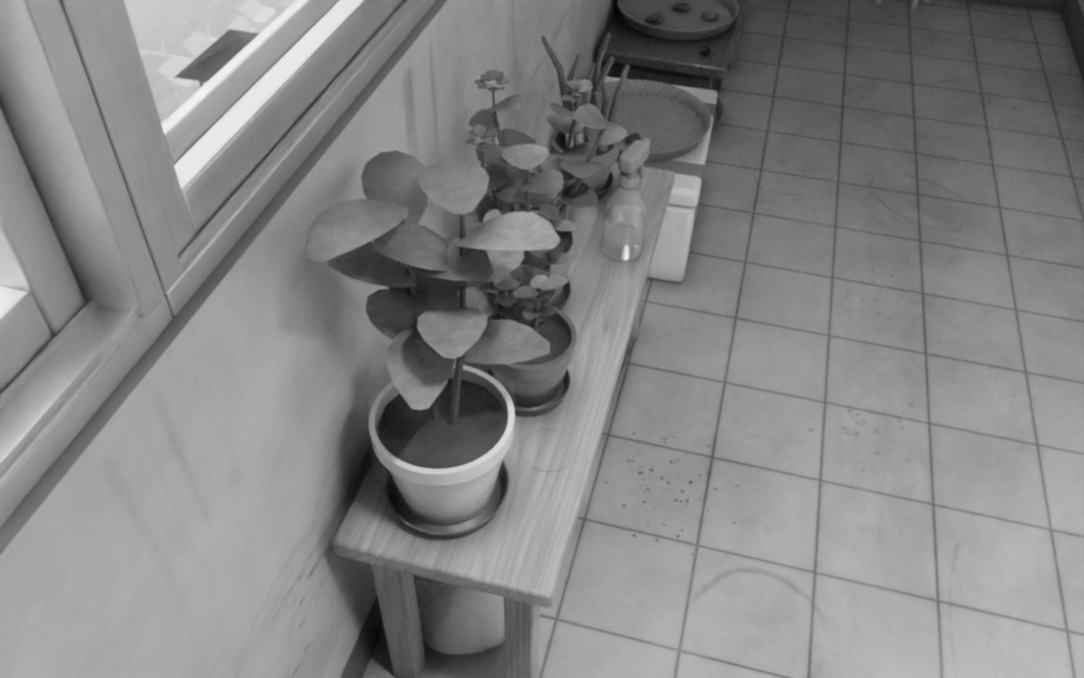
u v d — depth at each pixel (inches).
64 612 26.48
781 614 59.26
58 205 26.01
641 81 86.28
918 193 93.73
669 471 67.47
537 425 49.97
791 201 92.34
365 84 40.90
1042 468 68.27
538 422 50.13
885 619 59.13
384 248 34.98
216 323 31.57
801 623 58.83
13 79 23.25
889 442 69.83
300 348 38.46
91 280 27.91
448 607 54.30
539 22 67.48
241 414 34.55
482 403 43.93
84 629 27.56
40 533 24.82
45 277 26.56
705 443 69.45
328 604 47.60
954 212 91.45
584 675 56.07
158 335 29.20
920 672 56.58
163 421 29.55
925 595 60.44
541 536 44.85
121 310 28.56
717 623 58.73
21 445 24.53
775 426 70.79
